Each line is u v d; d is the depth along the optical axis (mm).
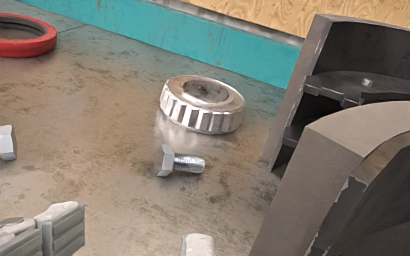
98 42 650
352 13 572
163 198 323
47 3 742
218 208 328
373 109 134
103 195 309
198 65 663
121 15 698
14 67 486
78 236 140
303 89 321
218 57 669
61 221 127
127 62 596
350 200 90
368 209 126
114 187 321
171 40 686
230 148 427
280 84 652
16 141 334
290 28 613
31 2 753
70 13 734
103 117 423
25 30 613
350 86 343
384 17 560
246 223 319
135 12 686
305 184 112
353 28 355
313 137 106
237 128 476
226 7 633
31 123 379
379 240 152
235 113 449
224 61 669
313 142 107
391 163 110
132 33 707
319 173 108
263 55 640
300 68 362
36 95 433
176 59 665
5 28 607
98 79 513
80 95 458
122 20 702
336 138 104
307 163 110
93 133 389
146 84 535
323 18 334
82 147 363
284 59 631
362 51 385
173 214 308
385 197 133
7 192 288
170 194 330
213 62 677
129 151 375
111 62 580
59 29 665
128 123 424
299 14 598
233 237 300
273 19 616
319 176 108
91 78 510
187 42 677
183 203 323
